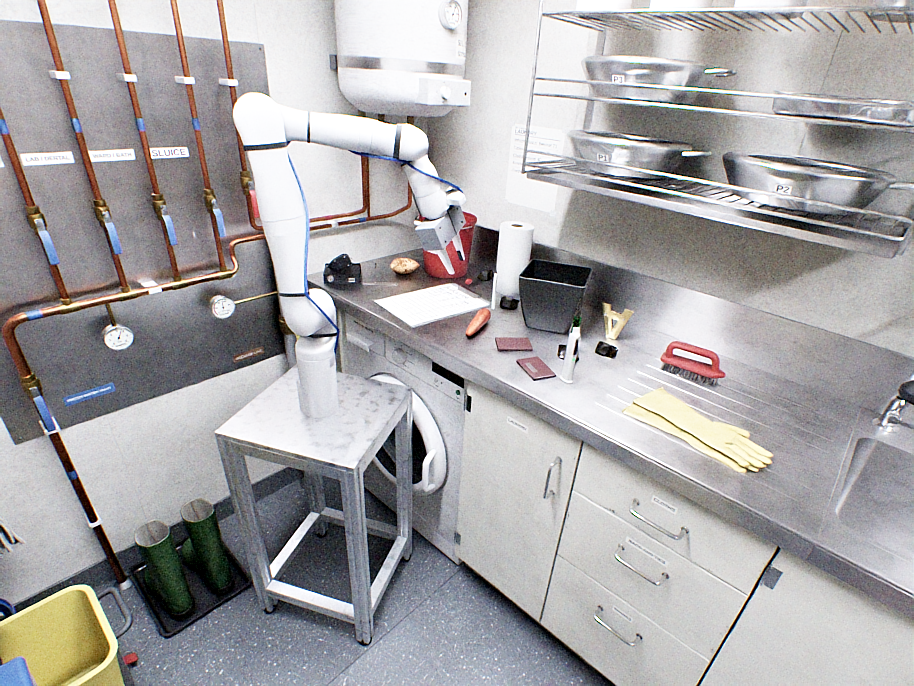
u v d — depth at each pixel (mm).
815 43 1043
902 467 1068
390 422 1289
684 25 1196
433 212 1173
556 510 1243
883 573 754
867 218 1085
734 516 887
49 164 1107
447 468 1587
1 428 1232
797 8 821
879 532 1136
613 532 1136
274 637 1485
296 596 1464
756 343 1323
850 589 812
